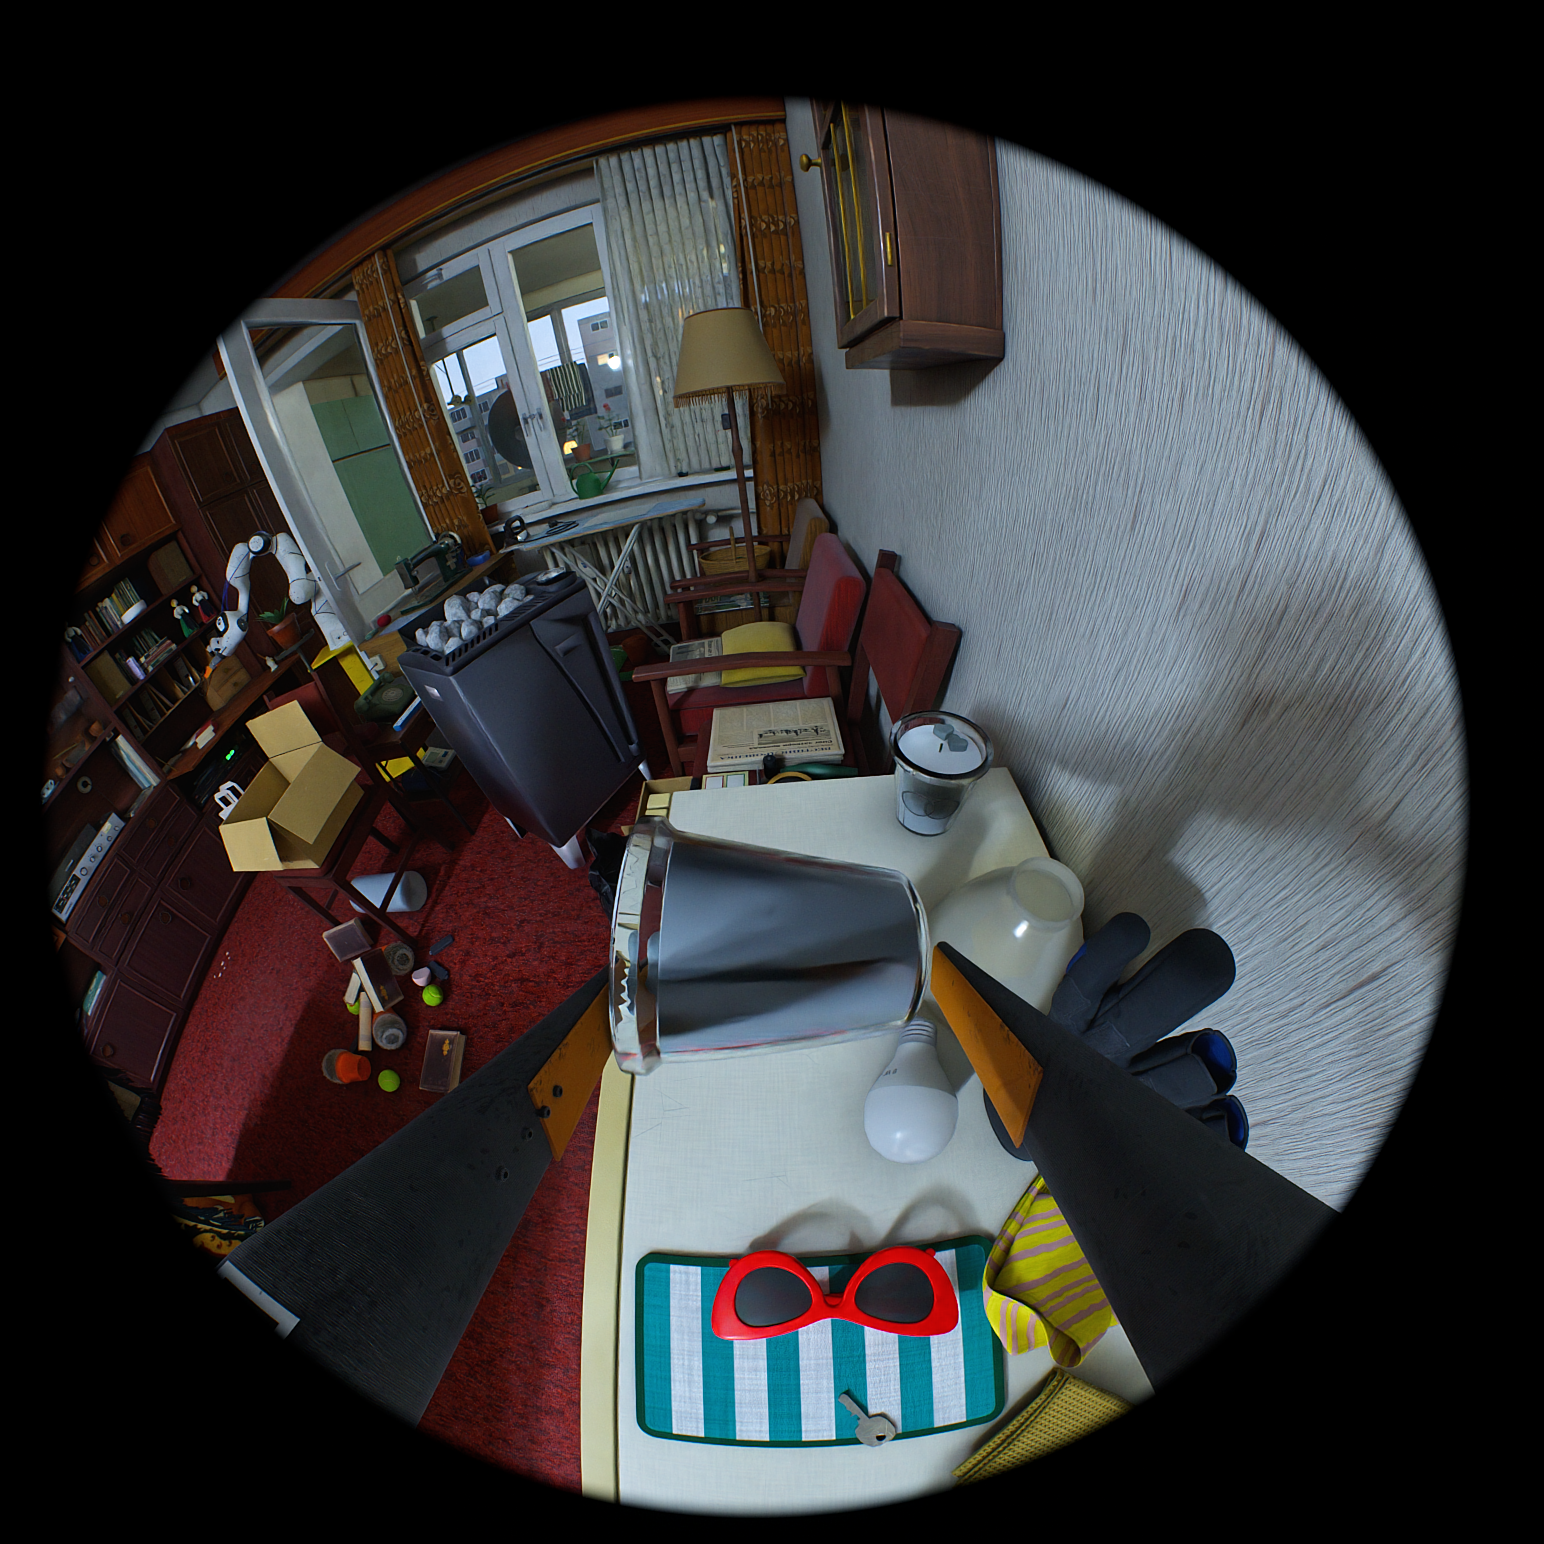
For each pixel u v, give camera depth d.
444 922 1.333
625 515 1.649
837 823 0.430
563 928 1.285
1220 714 0.180
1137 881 0.269
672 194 0.740
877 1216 0.211
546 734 1.148
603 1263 0.200
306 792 0.885
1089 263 0.128
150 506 0.692
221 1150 0.672
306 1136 0.793
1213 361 0.097
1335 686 0.100
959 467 0.460
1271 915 0.146
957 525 0.514
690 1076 0.290
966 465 0.440
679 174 0.669
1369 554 0.064
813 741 0.969
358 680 1.723
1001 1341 0.132
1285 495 0.097
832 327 0.880
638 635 2.274
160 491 0.714
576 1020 0.096
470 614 0.992
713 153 0.599
